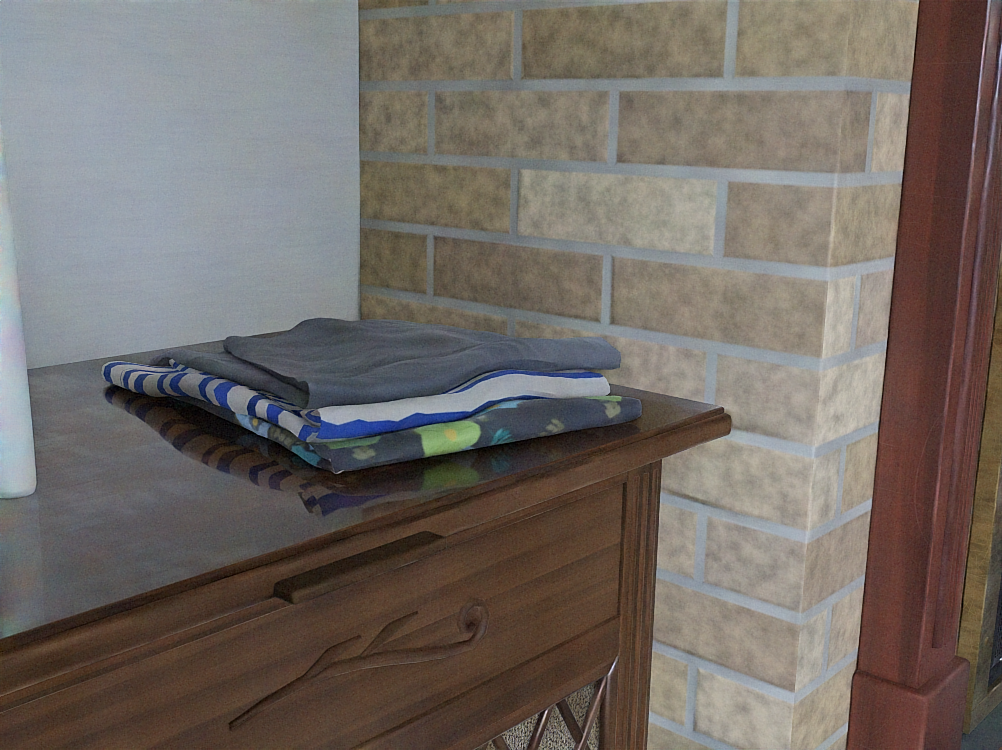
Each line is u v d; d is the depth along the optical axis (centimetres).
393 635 67.1
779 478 88.7
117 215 97.3
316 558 54.6
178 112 100.1
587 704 84.7
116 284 98.2
